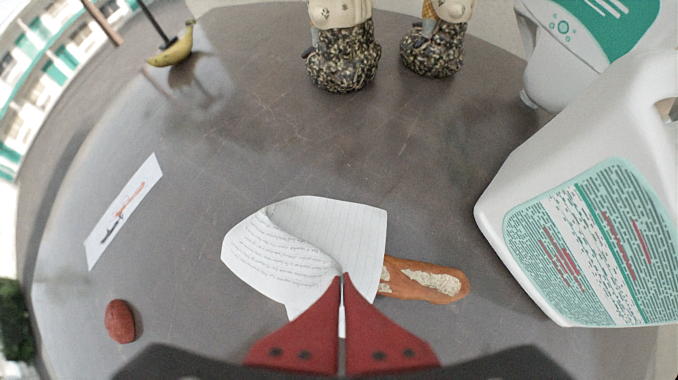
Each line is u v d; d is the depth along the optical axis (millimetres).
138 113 324
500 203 144
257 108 277
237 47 361
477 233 188
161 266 198
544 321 137
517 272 146
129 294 183
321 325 71
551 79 167
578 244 81
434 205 204
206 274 193
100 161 289
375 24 351
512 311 151
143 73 404
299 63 310
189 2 724
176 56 332
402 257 188
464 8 166
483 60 295
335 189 220
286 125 259
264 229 157
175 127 285
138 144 285
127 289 186
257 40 362
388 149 234
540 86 191
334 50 207
